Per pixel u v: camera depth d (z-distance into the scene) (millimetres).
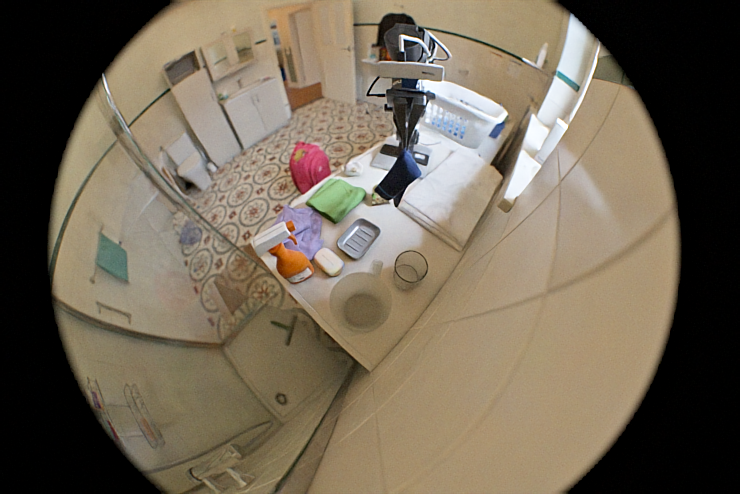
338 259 520
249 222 1676
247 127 1959
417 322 448
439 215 581
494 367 83
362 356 437
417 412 111
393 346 446
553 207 125
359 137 2196
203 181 1853
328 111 2592
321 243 554
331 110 2605
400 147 666
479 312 166
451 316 243
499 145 876
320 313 485
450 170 674
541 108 512
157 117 982
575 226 77
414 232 582
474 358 112
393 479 52
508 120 1054
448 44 1176
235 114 1684
